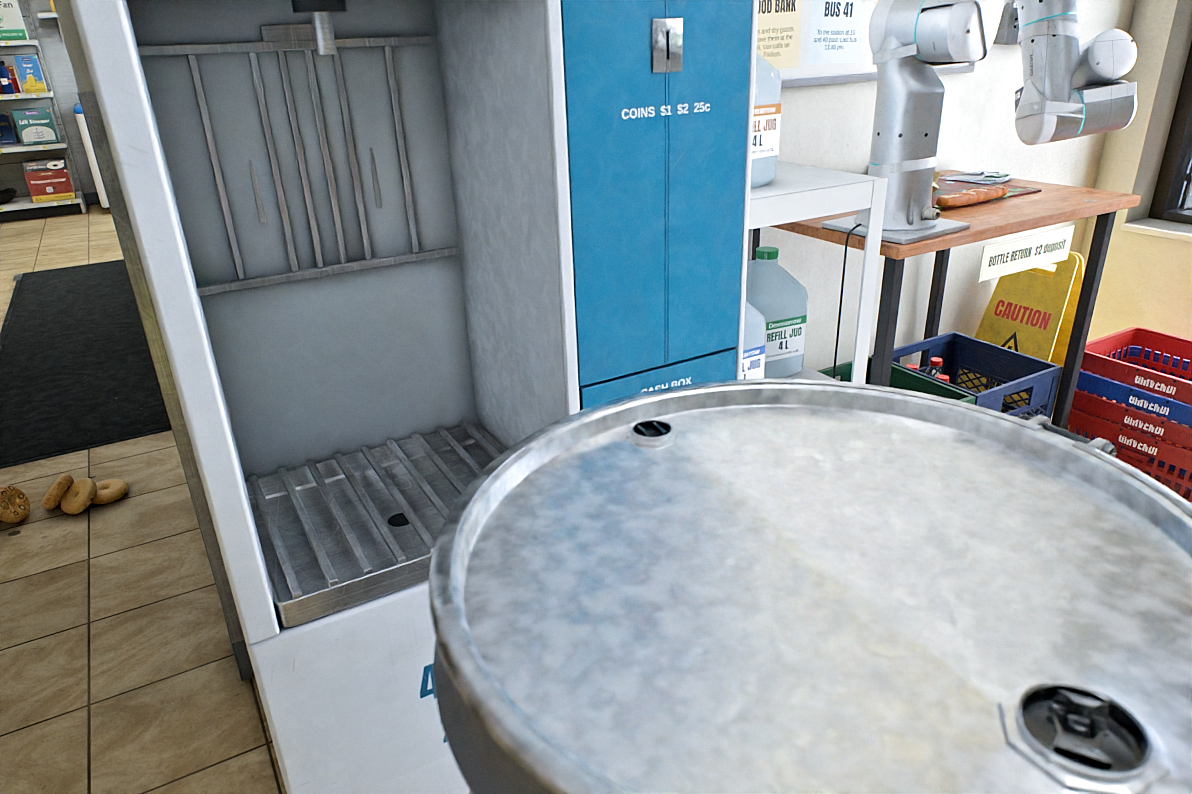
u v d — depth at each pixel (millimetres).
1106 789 452
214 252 1146
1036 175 2499
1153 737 484
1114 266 2678
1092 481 751
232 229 1137
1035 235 1721
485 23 1040
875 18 1512
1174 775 464
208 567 2121
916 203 1587
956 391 1956
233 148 1113
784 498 750
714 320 1182
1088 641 566
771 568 654
